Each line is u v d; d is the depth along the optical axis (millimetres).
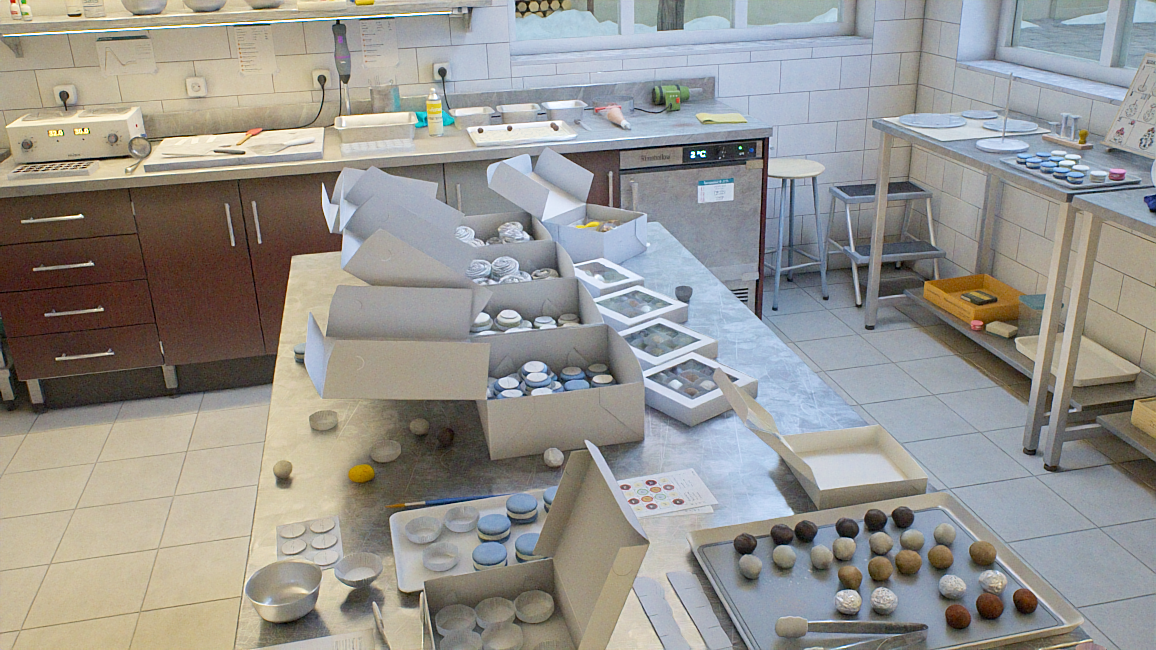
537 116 4315
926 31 4655
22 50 3930
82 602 2751
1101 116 3610
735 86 4593
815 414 1719
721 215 4092
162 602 2739
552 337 1828
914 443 3410
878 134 4831
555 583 1273
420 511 1456
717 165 4008
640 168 3971
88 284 3659
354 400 1826
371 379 1518
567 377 1820
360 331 1748
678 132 3914
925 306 4166
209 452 3508
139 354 3787
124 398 3908
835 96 4713
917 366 3972
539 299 2081
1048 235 3965
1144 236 3469
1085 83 3838
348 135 3903
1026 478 3183
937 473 3227
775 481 1524
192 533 3045
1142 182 3026
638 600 1272
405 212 1957
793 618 1179
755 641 1188
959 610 1188
